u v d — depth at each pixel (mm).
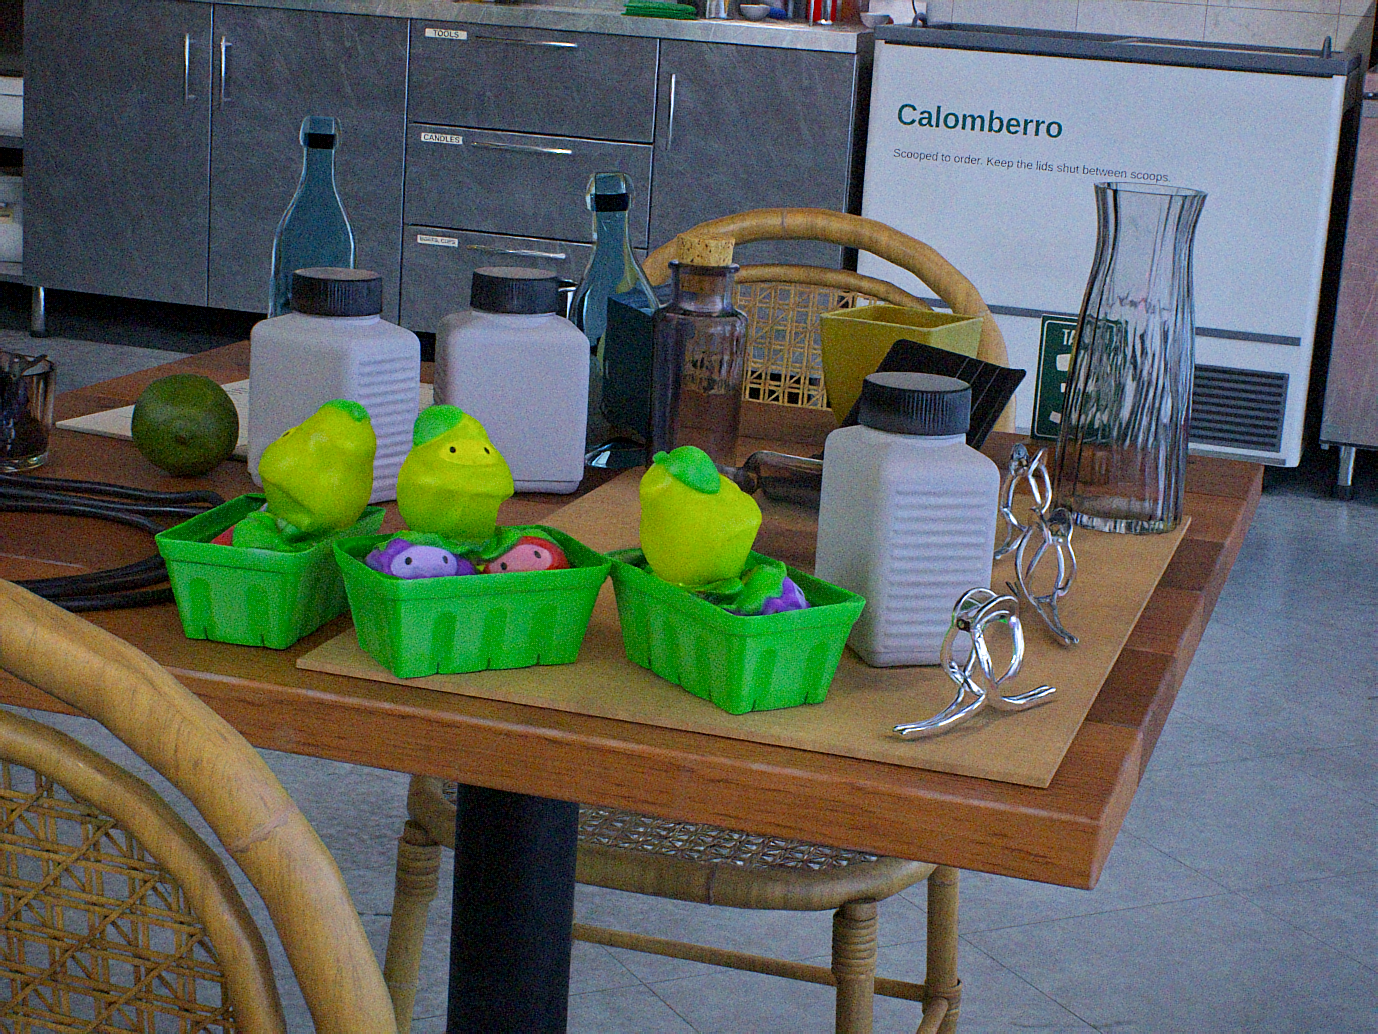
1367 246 5057
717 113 5435
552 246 5614
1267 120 5071
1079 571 1378
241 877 2828
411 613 1089
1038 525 1251
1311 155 5059
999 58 5210
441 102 5625
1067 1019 2596
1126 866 3046
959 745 1063
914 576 1153
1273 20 5703
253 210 5822
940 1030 2118
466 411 1468
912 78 5274
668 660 1117
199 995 2516
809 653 1090
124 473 1481
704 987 2615
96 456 1520
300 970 812
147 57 5826
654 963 2668
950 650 1088
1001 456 1702
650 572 1109
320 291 1410
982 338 2021
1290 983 2726
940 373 1586
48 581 1216
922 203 5322
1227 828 3204
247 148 5795
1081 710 1124
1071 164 5209
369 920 2731
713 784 1044
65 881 2784
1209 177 5129
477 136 5616
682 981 2627
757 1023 2537
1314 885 3024
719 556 1079
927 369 1591
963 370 1583
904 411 1155
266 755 3239
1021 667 1185
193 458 1459
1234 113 5088
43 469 1477
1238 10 5722
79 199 5956
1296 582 4520
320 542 1145
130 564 1253
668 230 5524
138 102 5856
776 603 1078
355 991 814
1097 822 997
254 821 798
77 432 1585
